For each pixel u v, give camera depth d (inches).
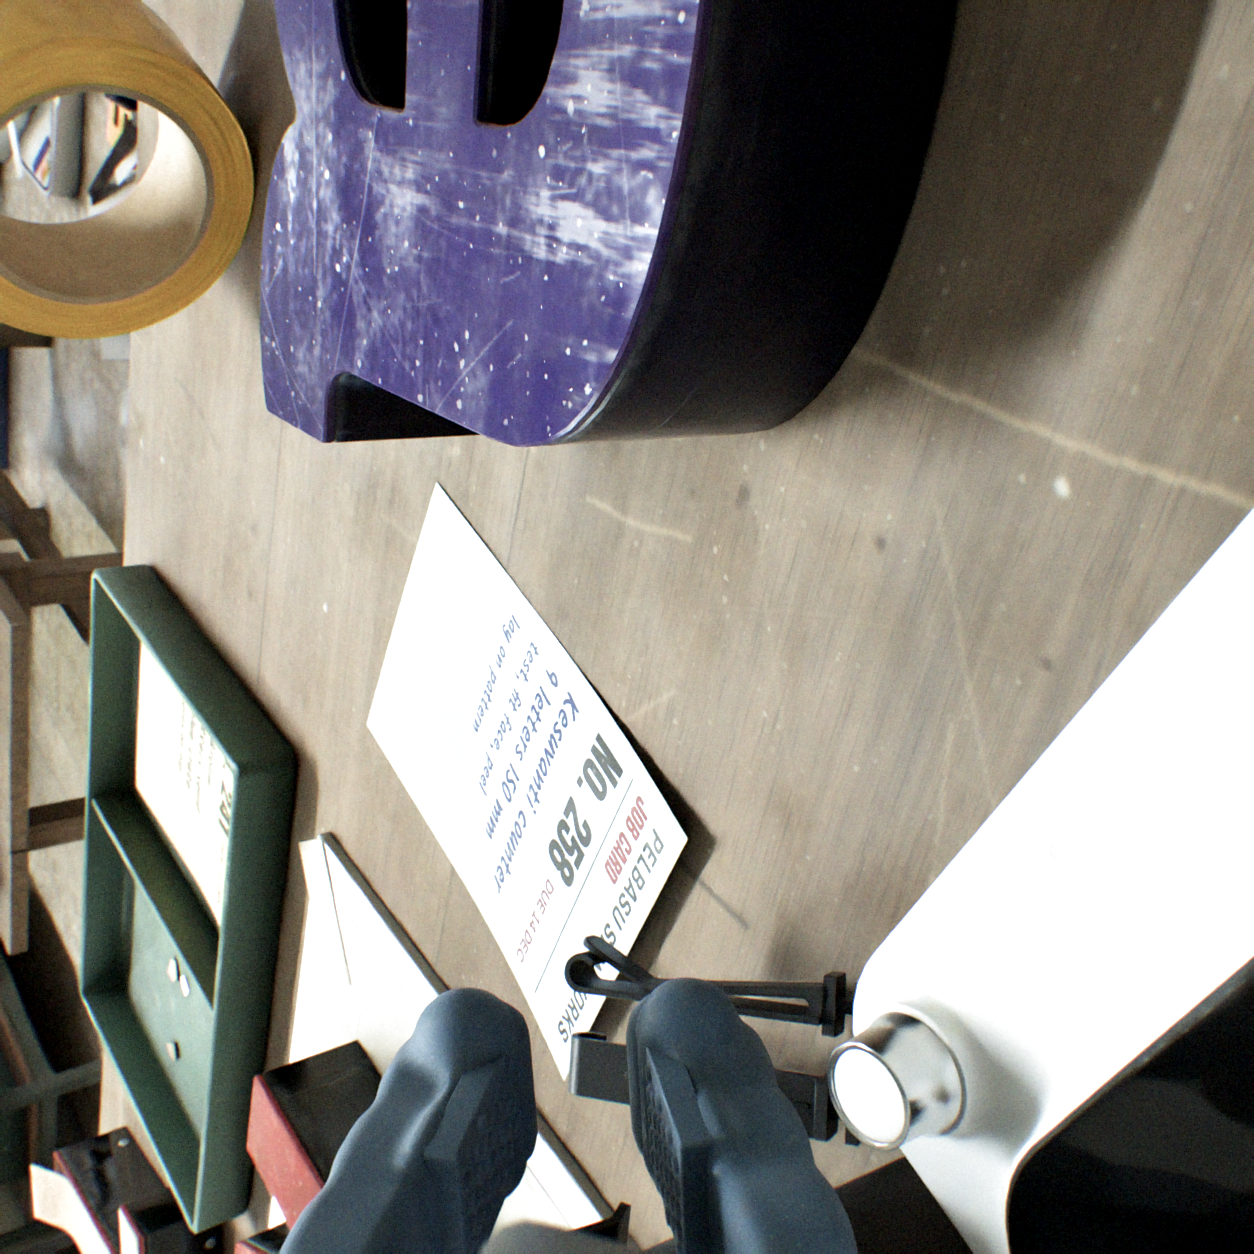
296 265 13.38
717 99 8.76
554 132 9.78
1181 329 8.73
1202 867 6.37
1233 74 8.27
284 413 14.06
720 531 12.50
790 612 11.91
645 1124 9.56
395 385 12.12
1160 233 8.76
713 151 8.93
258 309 19.97
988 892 7.37
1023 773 10.15
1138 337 8.97
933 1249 9.75
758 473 12.00
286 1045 22.88
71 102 118.46
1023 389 9.72
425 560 16.91
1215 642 6.15
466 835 17.01
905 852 11.20
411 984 18.38
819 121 9.35
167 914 24.49
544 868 15.54
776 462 11.81
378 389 13.55
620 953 12.58
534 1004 16.02
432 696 17.22
